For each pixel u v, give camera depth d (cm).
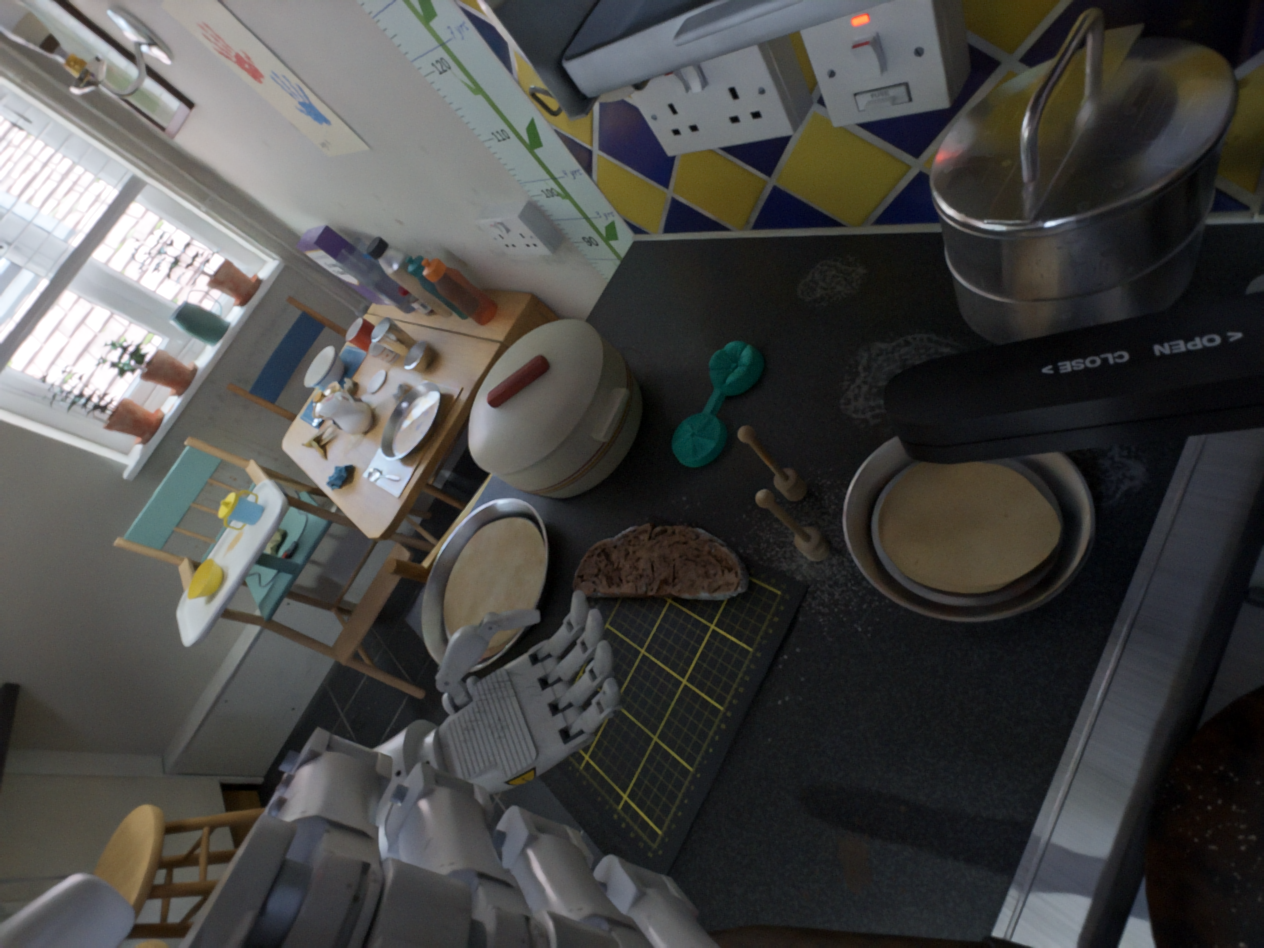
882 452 42.4
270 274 191.2
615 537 54.0
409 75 73.0
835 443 47.4
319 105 93.9
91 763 194.1
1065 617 33.5
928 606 36.7
